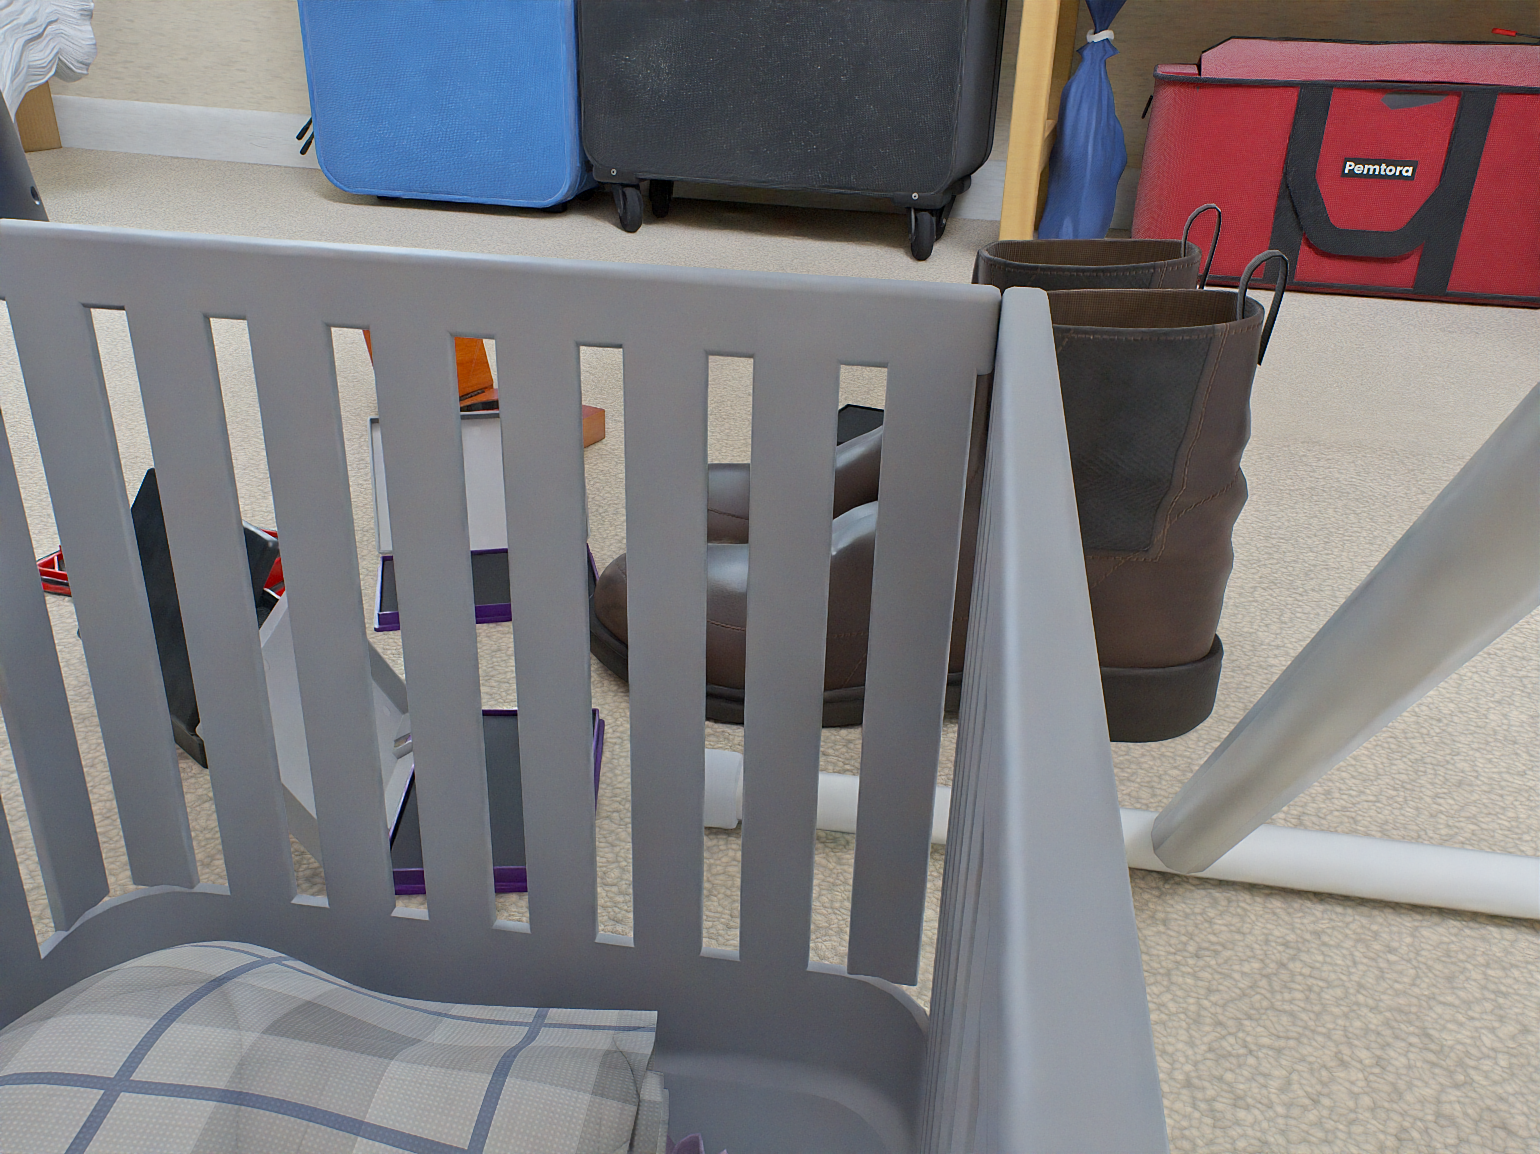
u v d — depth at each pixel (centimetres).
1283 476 90.0
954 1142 13.6
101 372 33.5
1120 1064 8.3
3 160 133.6
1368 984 44.2
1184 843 43.9
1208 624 56.6
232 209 172.5
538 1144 26.4
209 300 31.9
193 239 31.5
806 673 33.5
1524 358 120.6
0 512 33.9
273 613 51.1
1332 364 117.3
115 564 35.6
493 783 52.0
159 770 38.3
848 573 56.3
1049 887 9.9
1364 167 137.0
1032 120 139.4
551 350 31.0
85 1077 25.5
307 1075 26.4
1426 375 114.6
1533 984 44.6
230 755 37.6
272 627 49.2
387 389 32.1
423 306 31.1
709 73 155.8
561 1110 26.9
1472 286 139.2
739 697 57.3
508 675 61.6
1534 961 45.6
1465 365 118.0
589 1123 26.9
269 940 40.4
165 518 34.7
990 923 10.7
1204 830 41.4
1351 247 139.5
